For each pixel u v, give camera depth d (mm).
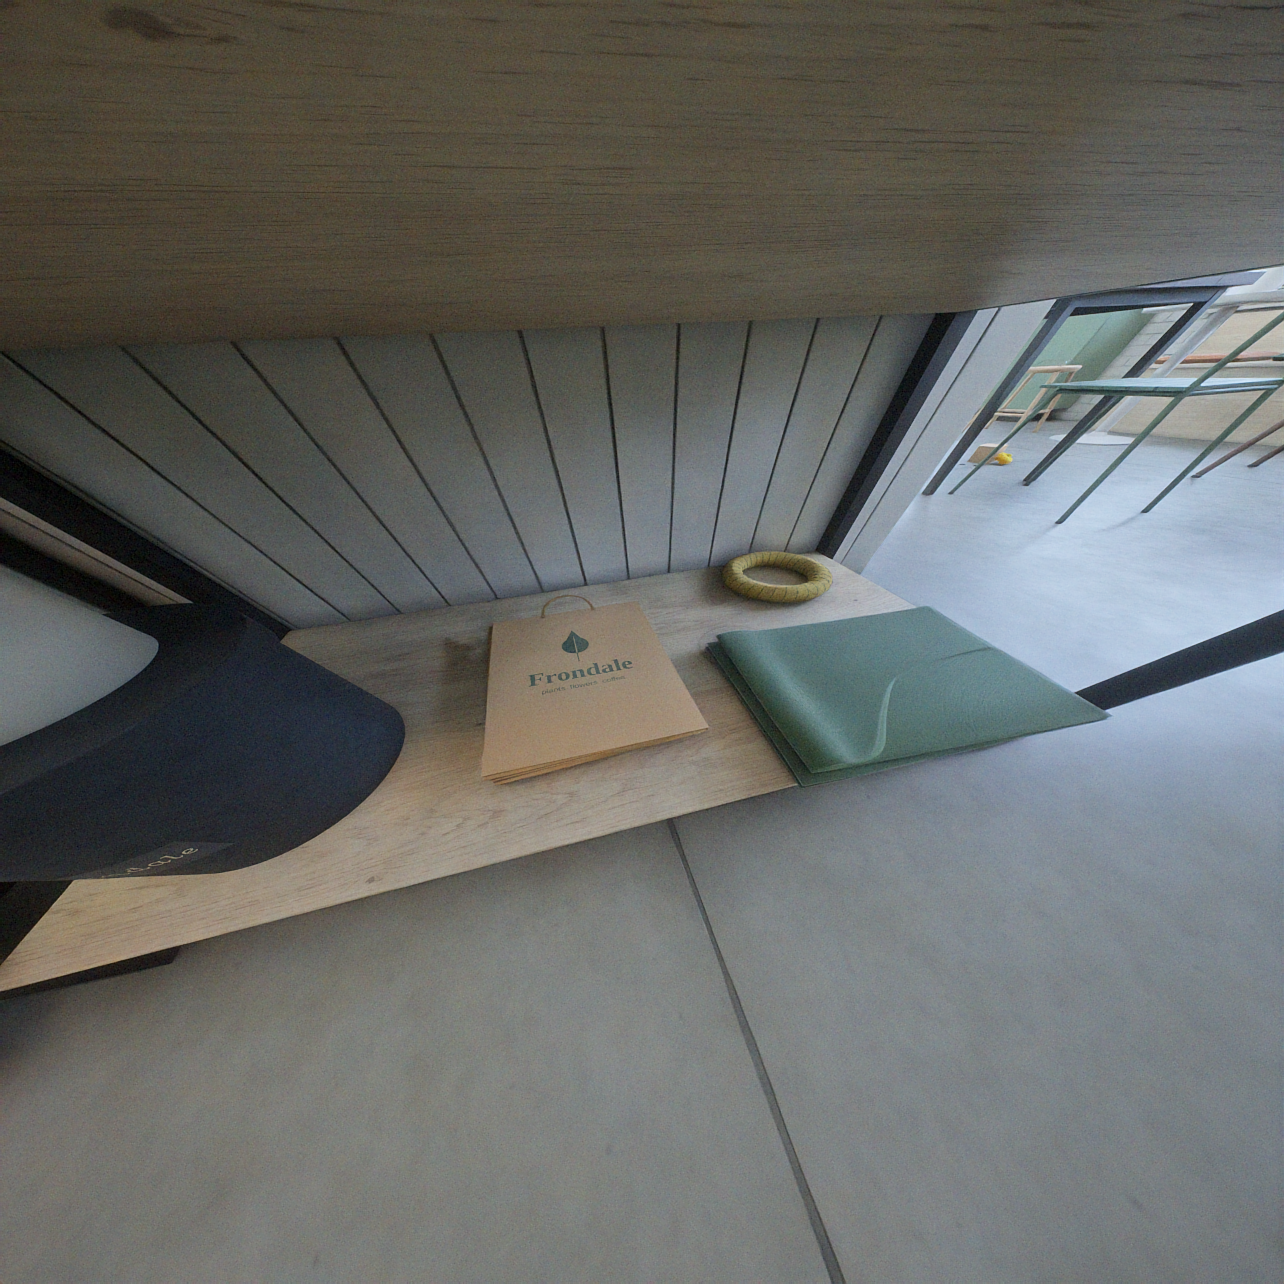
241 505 461
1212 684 595
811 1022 313
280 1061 310
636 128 71
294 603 608
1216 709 555
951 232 144
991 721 384
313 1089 296
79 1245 246
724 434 532
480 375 405
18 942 388
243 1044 319
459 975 349
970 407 591
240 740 255
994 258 189
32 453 373
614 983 339
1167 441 2023
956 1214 240
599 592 698
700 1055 301
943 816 446
